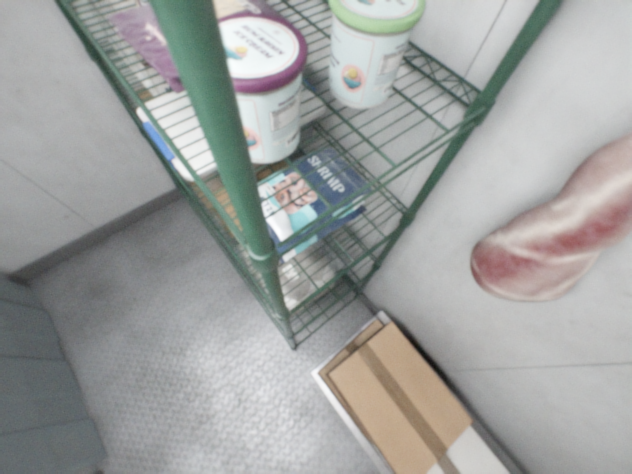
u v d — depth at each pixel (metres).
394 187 0.848
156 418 1.369
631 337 0.532
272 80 0.269
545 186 0.505
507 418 1.080
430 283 0.984
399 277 1.143
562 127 0.437
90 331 1.520
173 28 0.113
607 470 0.792
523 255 0.463
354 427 1.228
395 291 1.247
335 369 0.986
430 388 0.977
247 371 1.479
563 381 0.737
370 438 0.964
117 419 1.359
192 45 0.118
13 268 1.523
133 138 1.422
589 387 0.679
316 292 0.688
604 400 0.665
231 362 1.493
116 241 1.749
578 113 0.413
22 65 0.988
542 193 0.516
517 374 0.877
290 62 0.282
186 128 0.718
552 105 0.432
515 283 0.499
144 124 0.715
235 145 0.173
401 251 1.020
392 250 1.067
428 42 0.528
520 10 0.401
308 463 1.326
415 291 1.102
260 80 0.266
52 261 1.631
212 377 1.458
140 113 0.737
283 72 0.273
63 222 1.512
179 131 0.713
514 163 0.526
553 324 0.660
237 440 1.349
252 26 0.305
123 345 1.500
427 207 0.781
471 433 1.071
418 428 0.924
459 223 0.719
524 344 0.777
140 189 1.669
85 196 1.484
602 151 0.342
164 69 0.415
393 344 1.033
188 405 1.399
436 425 0.931
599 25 0.350
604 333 0.571
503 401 1.034
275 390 1.448
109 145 1.373
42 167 1.259
